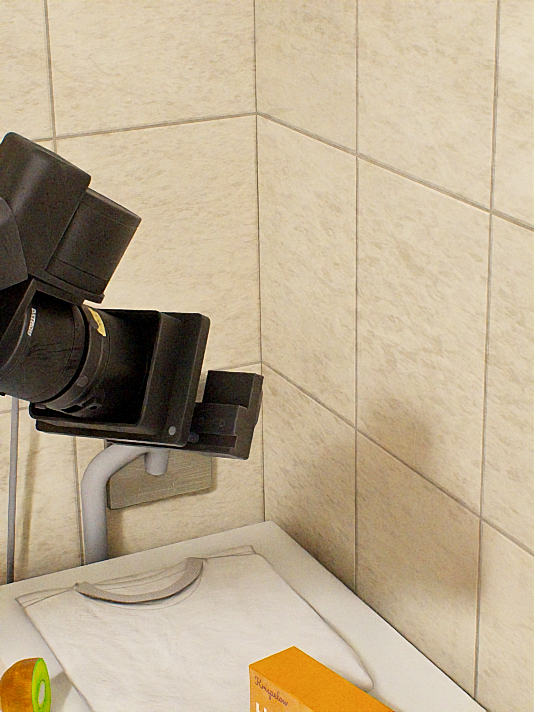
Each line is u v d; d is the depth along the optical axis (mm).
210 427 836
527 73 1107
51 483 1532
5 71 1384
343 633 1395
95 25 1408
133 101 1446
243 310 1567
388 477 1396
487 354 1217
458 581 1317
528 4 1092
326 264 1431
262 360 1593
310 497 1548
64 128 1425
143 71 1442
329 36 1353
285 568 1507
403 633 1422
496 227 1175
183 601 1435
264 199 1524
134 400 839
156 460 1548
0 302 777
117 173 1461
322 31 1362
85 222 771
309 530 1563
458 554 1309
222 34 1465
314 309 1469
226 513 1633
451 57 1190
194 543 1557
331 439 1484
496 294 1191
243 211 1532
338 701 1162
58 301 799
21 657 1368
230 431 828
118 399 832
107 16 1410
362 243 1364
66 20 1394
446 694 1304
